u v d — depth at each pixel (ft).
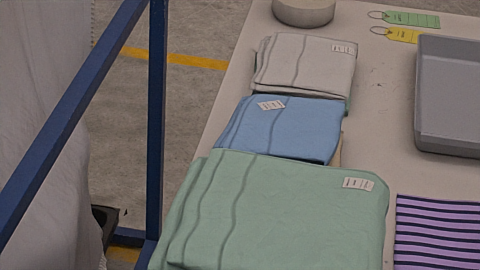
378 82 6.344
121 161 10.466
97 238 8.014
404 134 5.839
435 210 5.205
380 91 6.248
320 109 5.470
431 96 6.214
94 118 11.137
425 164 5.587
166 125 11.120
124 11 6.806
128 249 9.269
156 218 9.009
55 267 6.485
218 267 3.986
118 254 9.199
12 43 6.377
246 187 4.452
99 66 6.140
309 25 6.887
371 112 6.024
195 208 4.286
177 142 10.846
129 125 11.066
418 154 5.668
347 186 4.508
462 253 4.922
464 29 7.084
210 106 11.531
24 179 5.098
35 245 6.251
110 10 13.449
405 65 6.563
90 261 7.721
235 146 5.130
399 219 5.117
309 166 4.654
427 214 5.171
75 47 7.188
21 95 6.509
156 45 8.022
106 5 13.569
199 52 12.621
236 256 4.026
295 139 5.148
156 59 8.094
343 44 6.381
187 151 10.712
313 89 5.917
